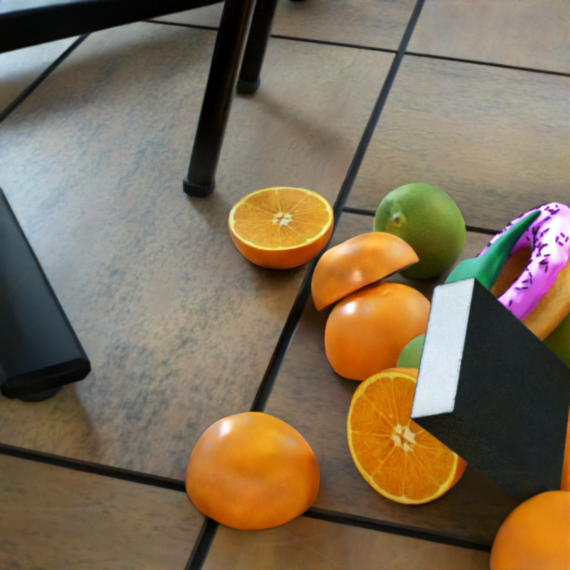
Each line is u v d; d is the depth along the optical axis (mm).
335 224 826
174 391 663
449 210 734
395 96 1003
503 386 555
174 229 809
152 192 850
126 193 848
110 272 762
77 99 977
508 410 554
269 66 1047
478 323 548
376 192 861
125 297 738
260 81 1019
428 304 676
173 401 655
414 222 723
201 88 1003
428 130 950
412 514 588
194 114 960
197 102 979
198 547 567
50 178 863
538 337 633
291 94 998
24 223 809
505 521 556
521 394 567
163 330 711
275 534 573
